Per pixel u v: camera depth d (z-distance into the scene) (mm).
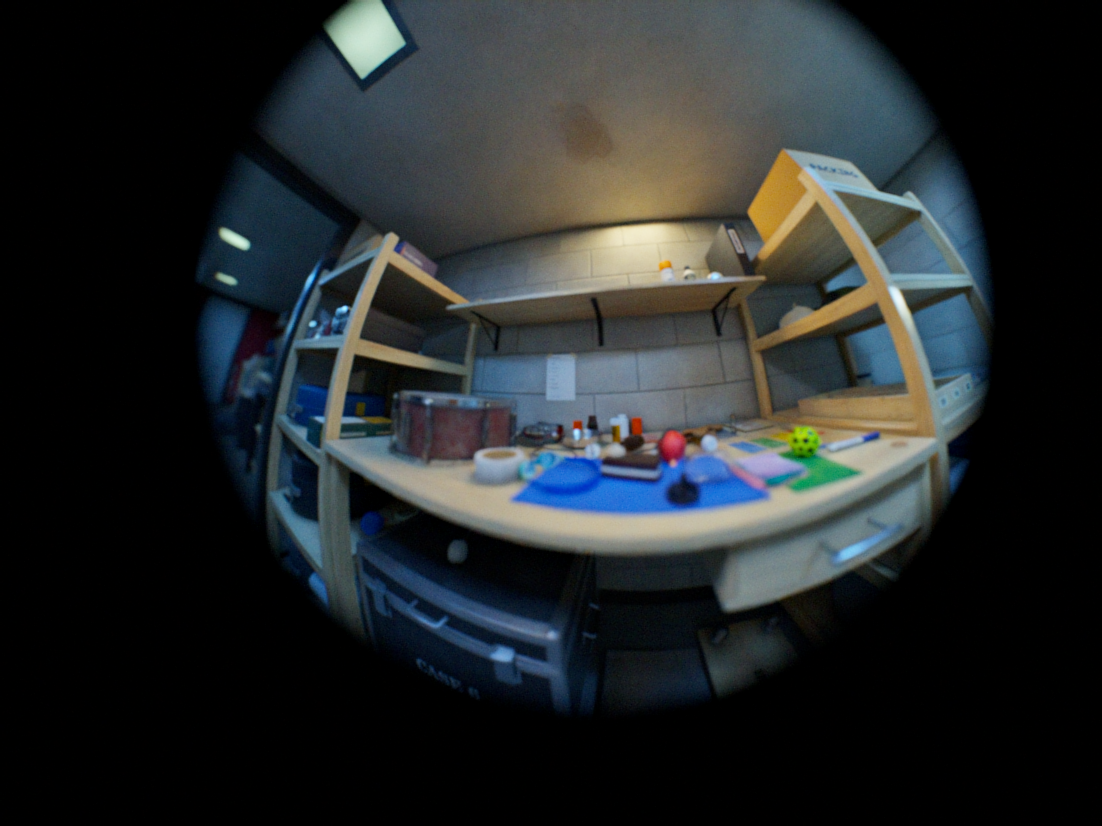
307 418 382
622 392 841
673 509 217
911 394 169
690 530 171
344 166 550
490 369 968
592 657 257
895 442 161
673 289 714
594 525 202
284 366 442
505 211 1056
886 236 424
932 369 431
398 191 782
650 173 869
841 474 166
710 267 947
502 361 975
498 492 275
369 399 604
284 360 445
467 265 1277
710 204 1023
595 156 789
